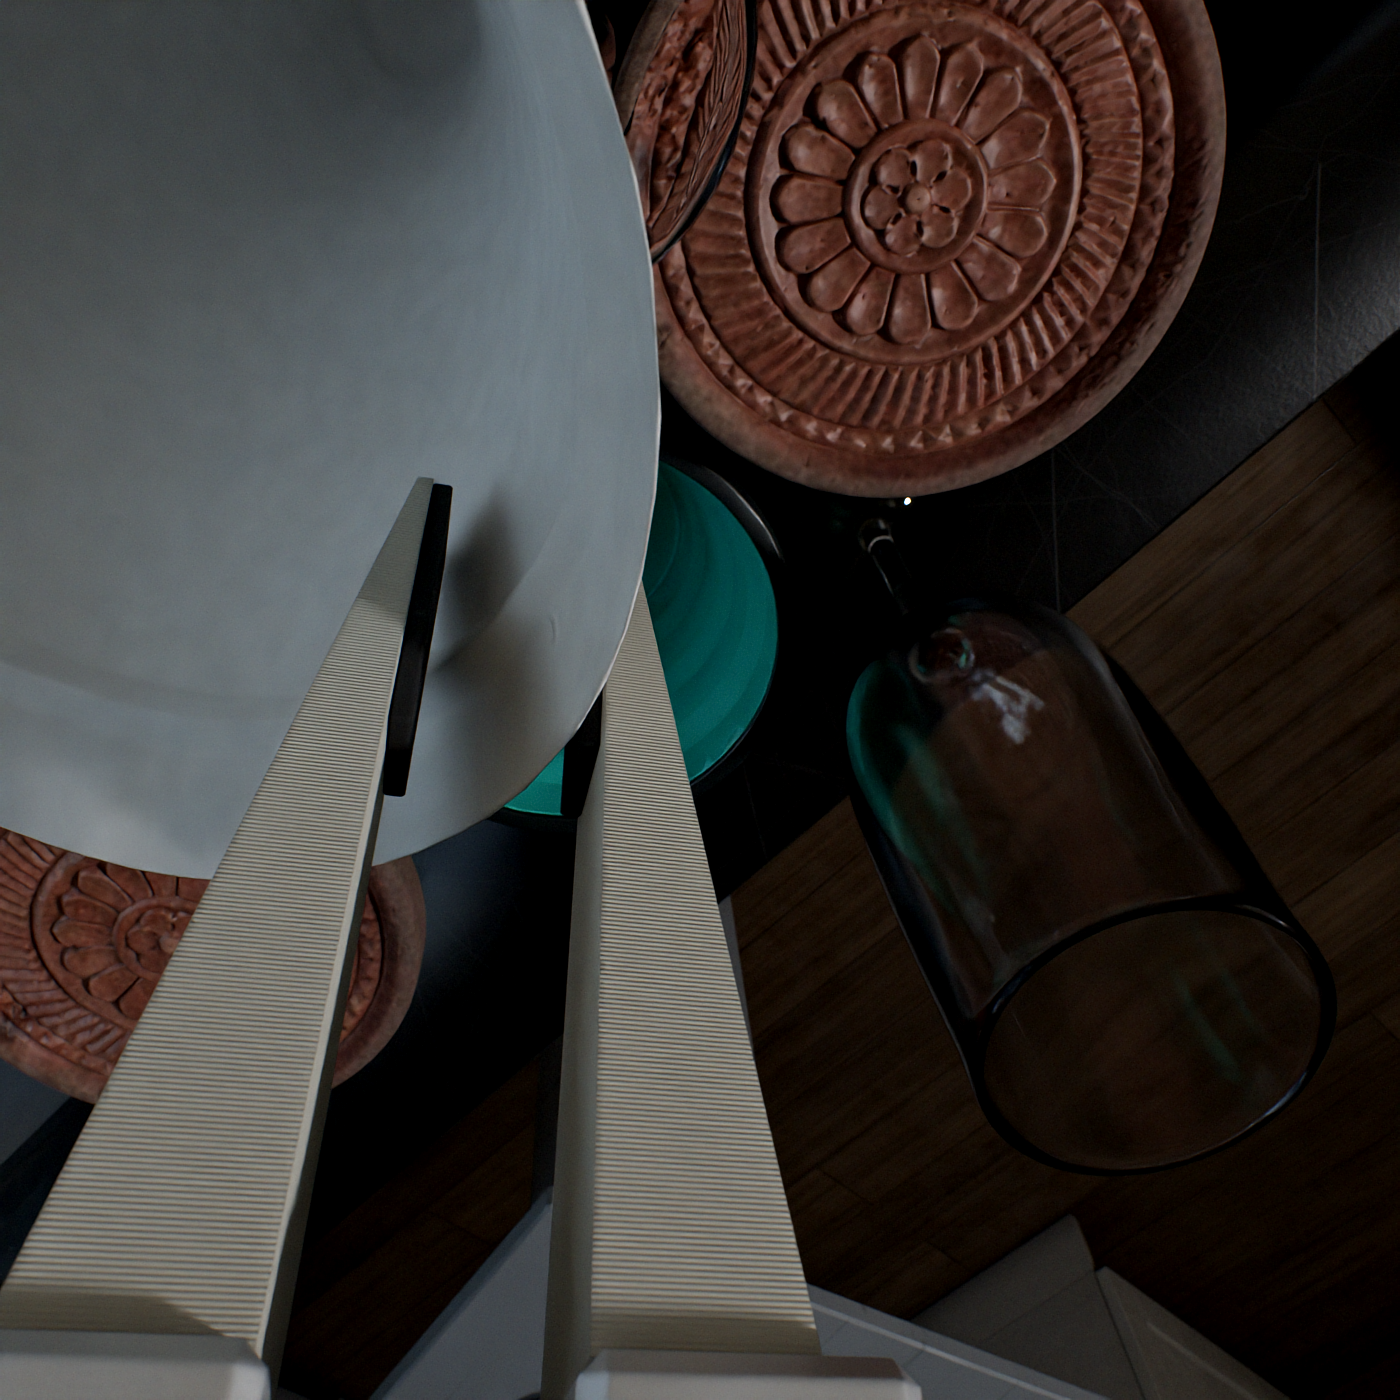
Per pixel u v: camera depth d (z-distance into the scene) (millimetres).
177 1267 69
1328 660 1483
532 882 417
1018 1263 1924
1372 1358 2159
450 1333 539
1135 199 241
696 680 334
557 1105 788
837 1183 1842
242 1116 76
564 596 114
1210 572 1415
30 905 296
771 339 247
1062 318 250
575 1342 77
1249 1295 2048
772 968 1637
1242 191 330
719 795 407
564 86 86
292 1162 75
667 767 105
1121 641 1448
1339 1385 2189
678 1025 88
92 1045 317
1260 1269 2018
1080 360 254
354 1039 322
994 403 258
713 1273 76
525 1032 448
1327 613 1452
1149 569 1407
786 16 220
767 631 307
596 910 96
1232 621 1447
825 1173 1829
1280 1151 1887
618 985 89
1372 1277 2051
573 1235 84
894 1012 1691
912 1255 1932
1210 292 342
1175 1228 1952
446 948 427
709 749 317
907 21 222
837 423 256
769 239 238
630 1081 84
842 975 1653
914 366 253
